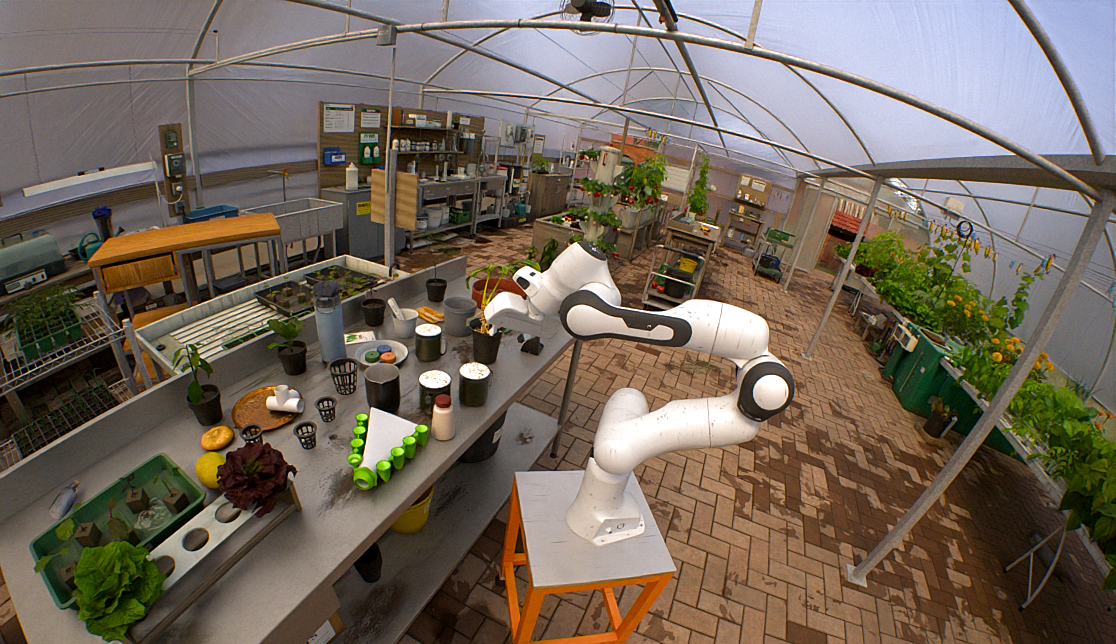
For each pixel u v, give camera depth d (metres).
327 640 1.012
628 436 0.831
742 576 1.730
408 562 1.333
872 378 4.018
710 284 5.835
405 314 1.424
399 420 0.984
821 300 6.623
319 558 0.677
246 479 0.647
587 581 0.946
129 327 0.966
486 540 1.740
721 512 2.068
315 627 0.695
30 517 0.518
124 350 1.646
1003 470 2.806
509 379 1.287
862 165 3.391
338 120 3.639
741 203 8.580
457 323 1.431
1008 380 1.092
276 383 1.079
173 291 2.742
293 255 3.977
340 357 1.189
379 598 1.197
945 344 3.458
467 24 1.380
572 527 1.071
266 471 0.645
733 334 0.756
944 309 4.221
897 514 2.178
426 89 4.539
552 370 3.035
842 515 2.132
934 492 1.383
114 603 0.378
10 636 0.744
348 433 0.970
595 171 3.214
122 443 0.754
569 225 4.614
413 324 1.384
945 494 2.403
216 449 0.820
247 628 0.532
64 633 0.393
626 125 5.017
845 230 10.173
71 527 0.475
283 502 0.760
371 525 0.765
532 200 7.704
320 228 3.359
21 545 0.465
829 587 1.692
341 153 3.737
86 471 0.663
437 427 0.989
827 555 1.865
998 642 1.341
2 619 0.769
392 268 2.174
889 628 1.483
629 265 5.877
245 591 0.583
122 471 0.699
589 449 2.362
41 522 0.523
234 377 1.039
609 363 3.267
